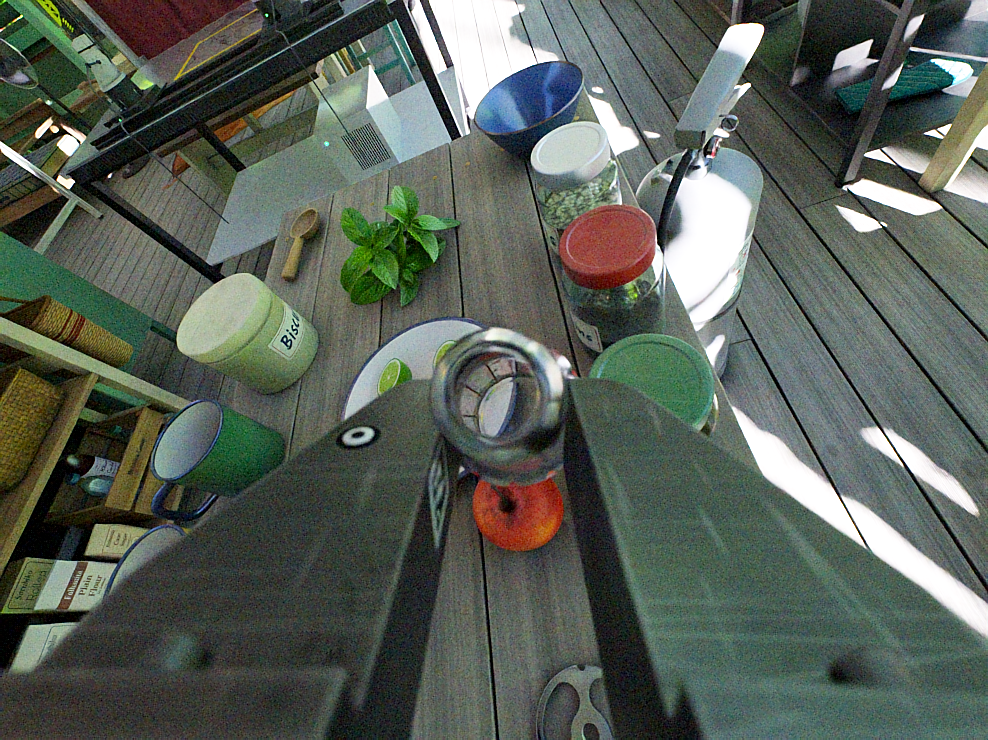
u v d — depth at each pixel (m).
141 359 2.249
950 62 1.204
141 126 1.446
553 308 0.436
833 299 1.141
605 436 0.077
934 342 1.010
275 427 0.493
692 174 0.676
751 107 1.596
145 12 1.876
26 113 3.693
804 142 1.437
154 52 1.996
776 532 0.056
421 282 0.529
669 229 0.695
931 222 1.151
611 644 0.057
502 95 0.584
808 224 1.285
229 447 0.405
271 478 0.068
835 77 1.363
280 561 0.053
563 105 0.569
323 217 0.694
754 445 1.035
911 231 1.158
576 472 0.087
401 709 0.051
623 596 0.051
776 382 1.096
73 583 1.168
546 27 2.493
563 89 0.561
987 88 0.969
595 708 0.268
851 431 0.980
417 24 3.262
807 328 1.127
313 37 1.273
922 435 0.931
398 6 1.268
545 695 0.276
